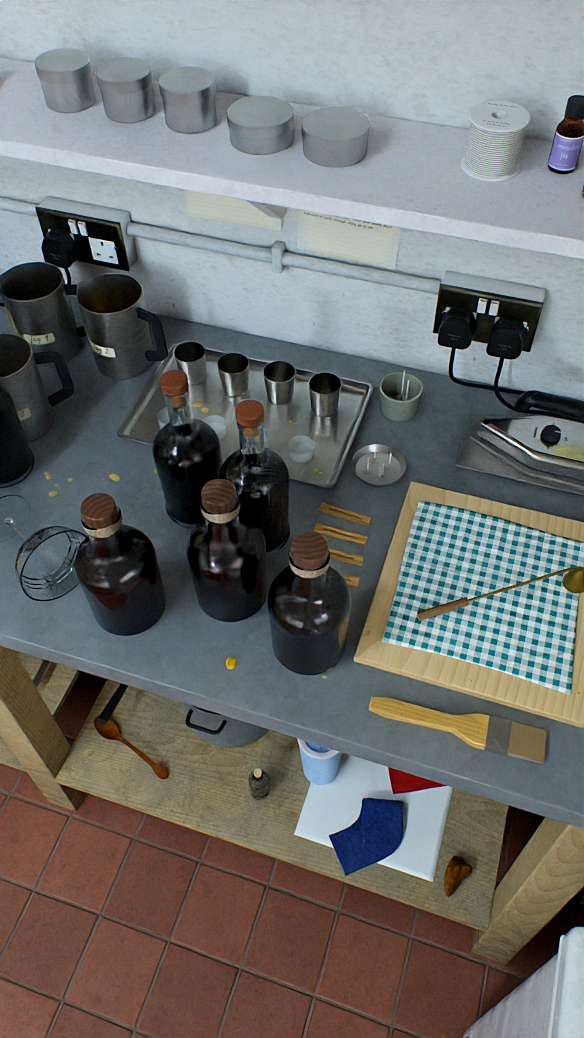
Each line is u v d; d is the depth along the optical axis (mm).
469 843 1568
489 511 1153
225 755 1679
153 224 1306
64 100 1053
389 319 1299
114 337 1272
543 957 1630
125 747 1692
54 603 1084
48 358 1205
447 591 1071
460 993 1594
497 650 1018
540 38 935
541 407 1137
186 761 1672
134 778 1653
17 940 1660
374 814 1584
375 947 1643
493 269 1173
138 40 1085
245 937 1657
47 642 1048
